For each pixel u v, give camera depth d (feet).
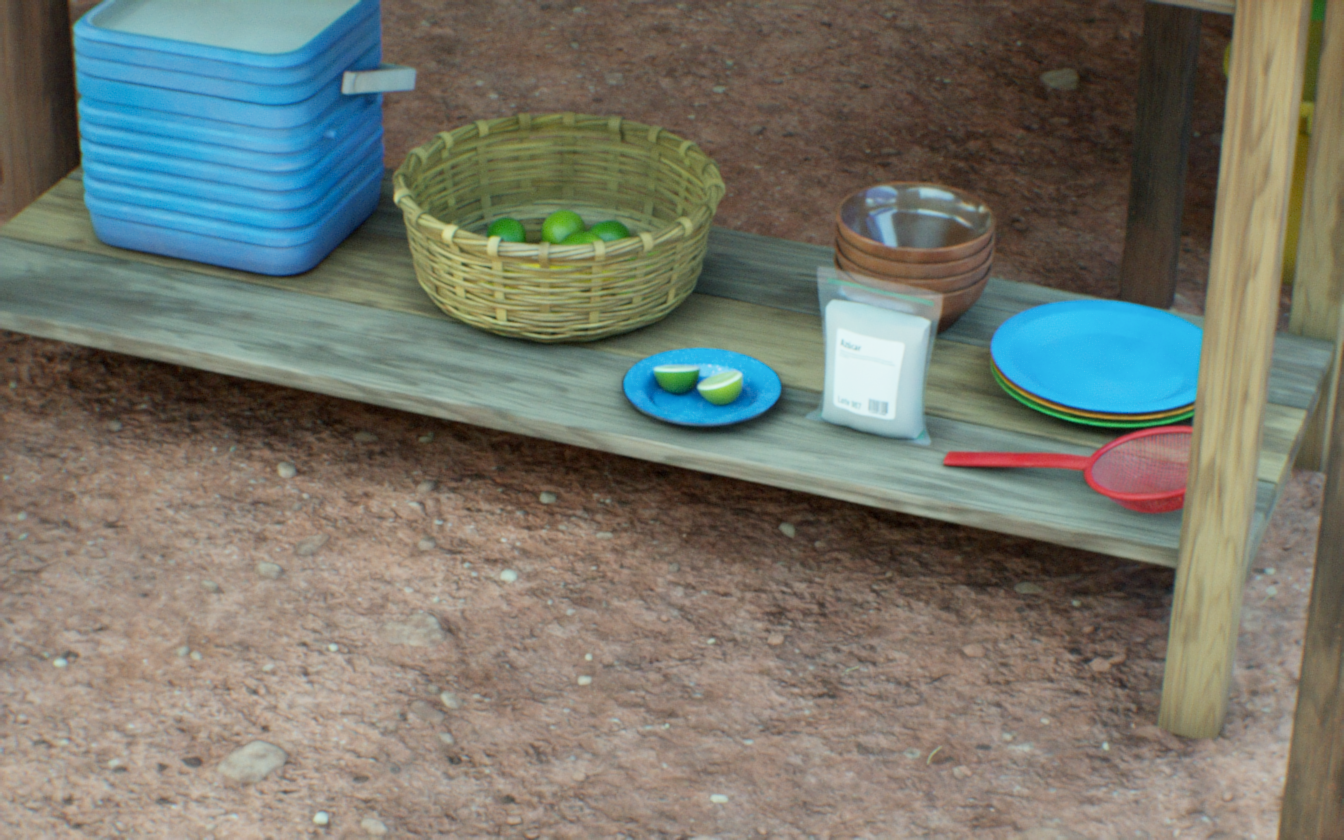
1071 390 10.171
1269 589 10.279
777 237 12.433
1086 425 10.106
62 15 11.653
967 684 9.783
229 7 10.936
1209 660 9.385
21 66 11.664
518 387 10.237
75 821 9.053
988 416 10.141
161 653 9.844
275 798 9.190
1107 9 14.598
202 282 10.834
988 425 10.103
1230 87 8.523
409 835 9.056
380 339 10.500
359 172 11.045
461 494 10.711
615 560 10.367
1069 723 9.606
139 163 10.787
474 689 9.718
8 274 10.864
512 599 10.156
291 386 10.349
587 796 9.244
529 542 10.456
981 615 10.107
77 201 11.373
